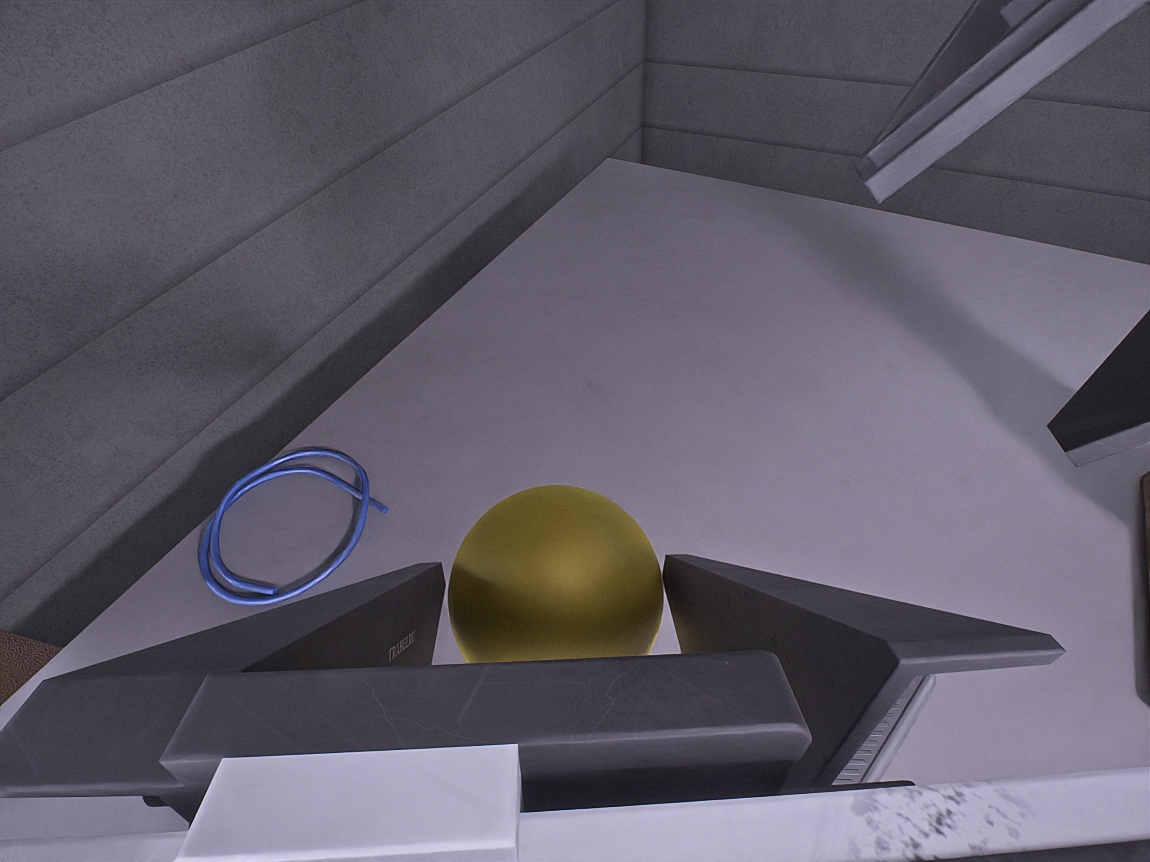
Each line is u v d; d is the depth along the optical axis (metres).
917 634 0.054
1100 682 0.337
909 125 0.086
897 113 0.090
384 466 0.497
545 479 0.473
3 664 1.216
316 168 0.614
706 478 0.460
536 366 0.566
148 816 0.333
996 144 1.049
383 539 0.448
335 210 0.657
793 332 0.567
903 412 0.487
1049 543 0.398
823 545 0.412
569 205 0.776
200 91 0.484
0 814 0.340
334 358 0.740
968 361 0.520
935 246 0.643
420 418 0.532
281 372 0.671
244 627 0.066
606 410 0.518
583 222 0.743
